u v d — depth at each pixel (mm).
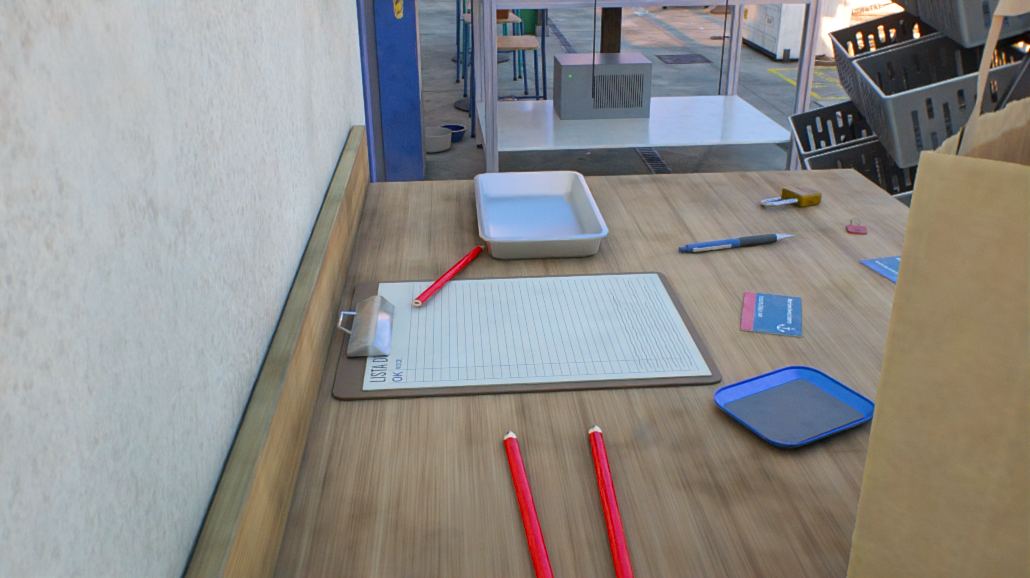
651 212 1112
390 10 3532
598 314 841
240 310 556
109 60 357
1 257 267
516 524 574
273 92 684
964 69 2121
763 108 5313
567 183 1170
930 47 2119
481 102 4454
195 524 448
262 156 636
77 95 325
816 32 3552
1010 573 368
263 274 626
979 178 334
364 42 1370
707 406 701
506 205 1137
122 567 351
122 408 357
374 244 1020
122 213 365
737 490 604
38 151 293
